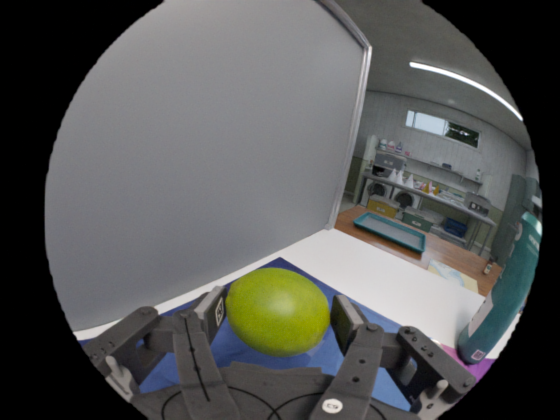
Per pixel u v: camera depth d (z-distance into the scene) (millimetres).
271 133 324
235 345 228
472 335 193
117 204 170
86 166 123
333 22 308
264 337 88
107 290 175
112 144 143
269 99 290
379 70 2892
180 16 116
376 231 986
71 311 105
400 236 1044
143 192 194
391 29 1450
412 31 1280
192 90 192
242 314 93
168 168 211
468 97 2167
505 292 153
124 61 103
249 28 198
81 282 135
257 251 415
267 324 89
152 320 63
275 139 337
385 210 2662
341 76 417
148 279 230
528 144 1331
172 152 207
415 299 369
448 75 1895
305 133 396
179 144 210
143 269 220
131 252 200
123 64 105
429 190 2273
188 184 241
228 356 209
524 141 1504
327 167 523
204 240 295
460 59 1237
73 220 121
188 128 211
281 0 196
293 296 99
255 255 414
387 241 960
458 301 359
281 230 458
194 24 140
